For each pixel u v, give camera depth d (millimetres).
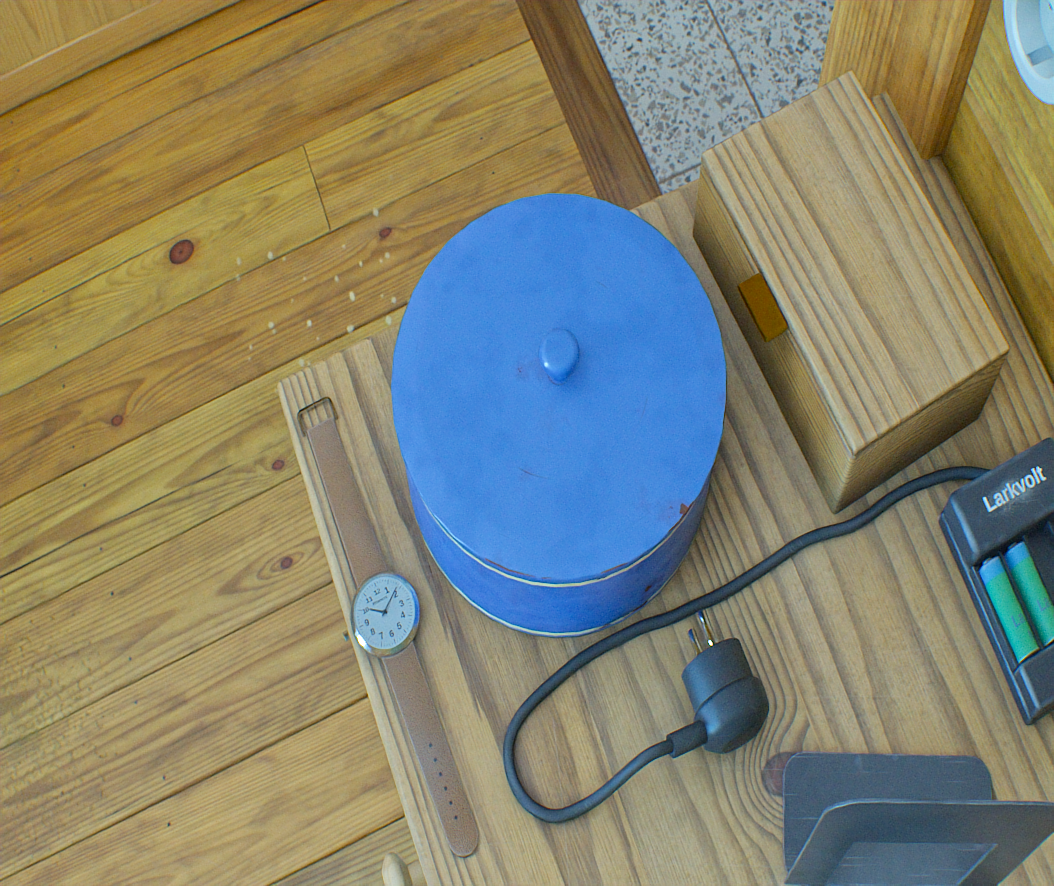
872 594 817
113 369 1813
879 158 835
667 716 796
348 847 1597
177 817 1612
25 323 1841
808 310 800
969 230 900
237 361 1812
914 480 835
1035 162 816
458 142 1918
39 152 1935
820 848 697
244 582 1709
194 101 1959
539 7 1994
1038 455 809
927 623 810
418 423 772
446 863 771
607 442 764
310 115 1940
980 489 803
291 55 1981
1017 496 800
